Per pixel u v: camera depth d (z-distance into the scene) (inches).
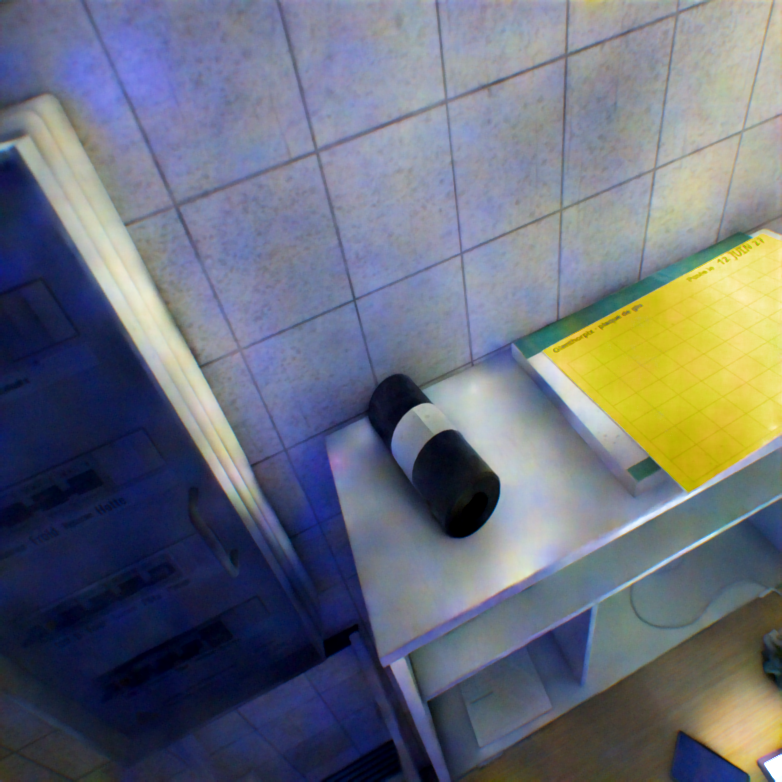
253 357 21.91
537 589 26.76
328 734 44.46
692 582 35.42
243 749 40.19
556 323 26.57
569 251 25.34
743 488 28.14
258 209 18.72
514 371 25.97
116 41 14.74
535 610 26.01
